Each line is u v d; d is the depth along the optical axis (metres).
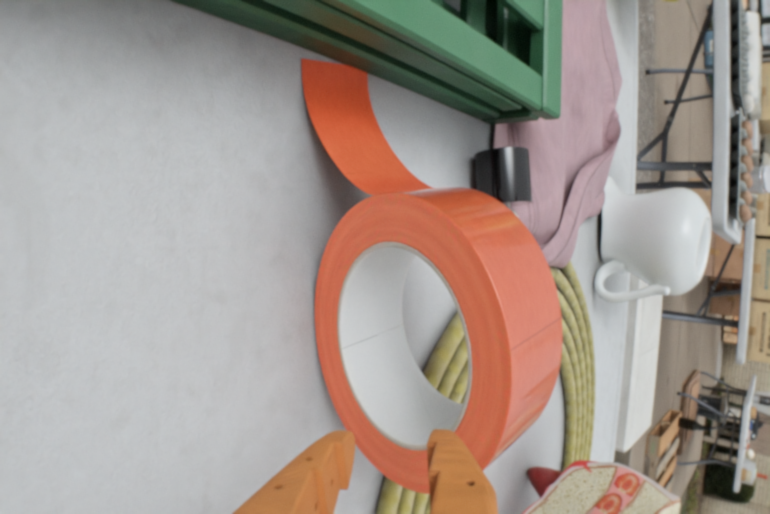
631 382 1.732
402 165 0.204
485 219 0.158
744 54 1.431
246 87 0.169
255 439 0.180
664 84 3.720
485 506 0.086
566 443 0.411
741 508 7.626
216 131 0.162
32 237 0.121
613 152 0.380
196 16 0.153
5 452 0.117
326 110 0.193
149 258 0.147
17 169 0.117
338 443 0.110
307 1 0.145
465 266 0.145
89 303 0.133
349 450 0.115
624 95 0.499
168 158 0.150
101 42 0.131
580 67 0.329
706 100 5.609
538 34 0.247
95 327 0.135
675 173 4.144
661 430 4.219
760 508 7.679
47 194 0.123
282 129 0.182
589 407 0.433
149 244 0.147
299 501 0.092
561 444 0.411
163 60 0.146
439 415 0.189
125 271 0.141
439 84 0.229
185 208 0.155
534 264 0.159
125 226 0.141
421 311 0.251
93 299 0.134
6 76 0.113
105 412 0.138
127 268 0.142
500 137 0.296
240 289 0.173
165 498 0.153
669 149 3.913
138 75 0.140
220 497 0.169
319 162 0.197
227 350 0.170
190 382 0.159
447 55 0.185
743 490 7.398
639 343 1.737
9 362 0.117
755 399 5.046
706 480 7.843
